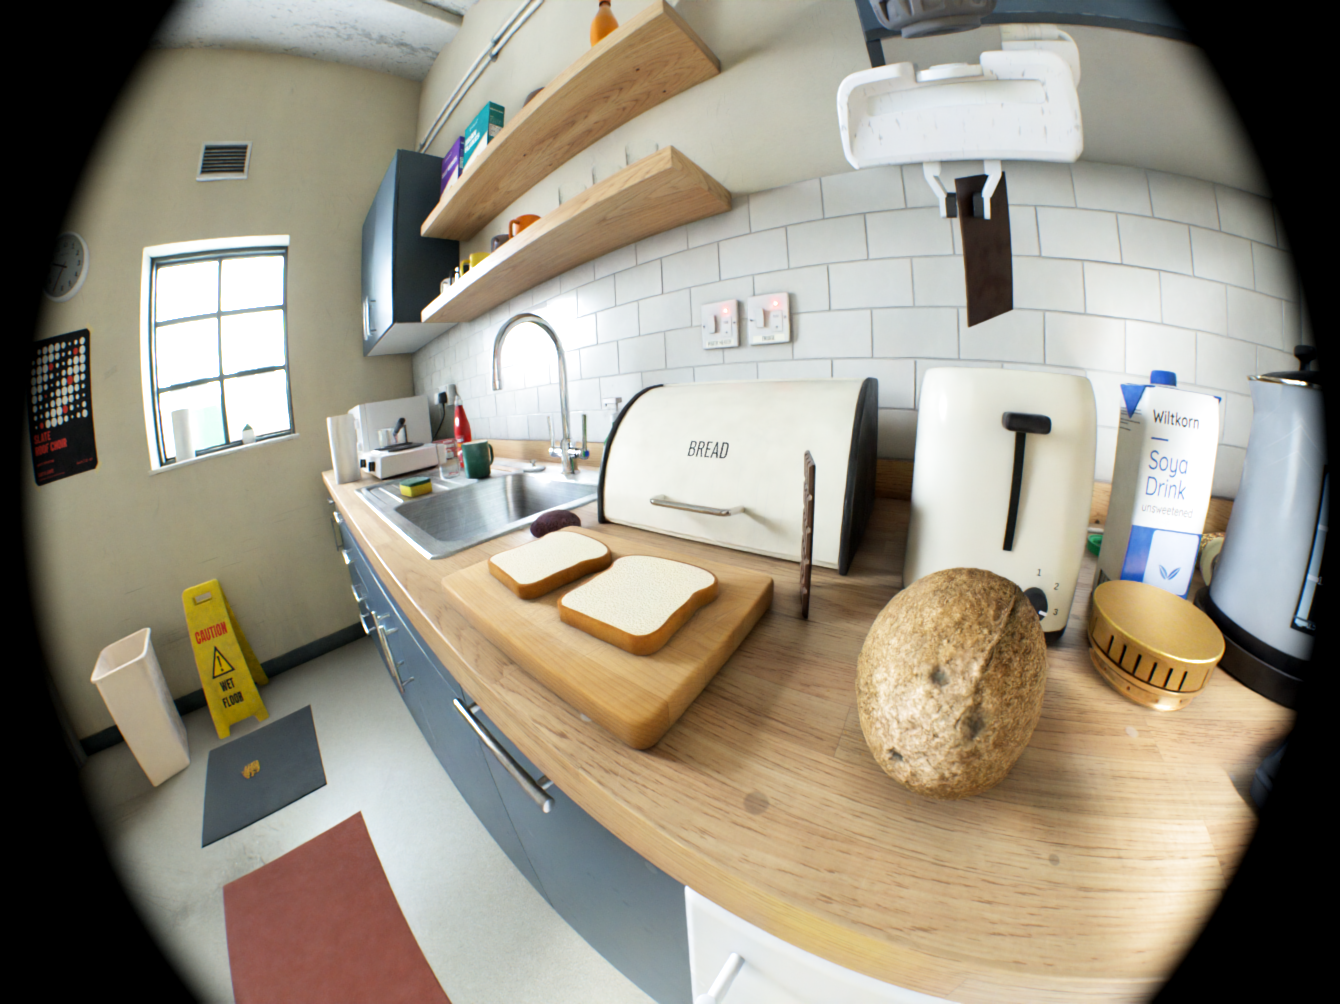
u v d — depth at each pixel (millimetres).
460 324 1451
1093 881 61
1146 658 118
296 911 428
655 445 535
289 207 1159
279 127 959
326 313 1474
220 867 388
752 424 464
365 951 431
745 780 172
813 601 335
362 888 583
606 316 936
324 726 1102
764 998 147
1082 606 232
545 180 995
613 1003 473
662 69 600
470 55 1173
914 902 94
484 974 488
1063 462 183
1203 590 145
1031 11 131
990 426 216
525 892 713
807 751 184
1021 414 183
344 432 1110
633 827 162
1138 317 292
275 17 570
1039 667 103
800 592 348
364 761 1006
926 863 108
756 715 216
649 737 195
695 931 168
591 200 626
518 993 465
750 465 444
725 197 659
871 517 530
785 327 666
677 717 215
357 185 1445
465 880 709
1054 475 188
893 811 137
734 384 561
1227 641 90
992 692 98
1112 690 142
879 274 552
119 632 547
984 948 65
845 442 389
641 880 264
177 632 841
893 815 135
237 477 1160
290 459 1405
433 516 841
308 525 1507
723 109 639
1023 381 198
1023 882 80
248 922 314
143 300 610
